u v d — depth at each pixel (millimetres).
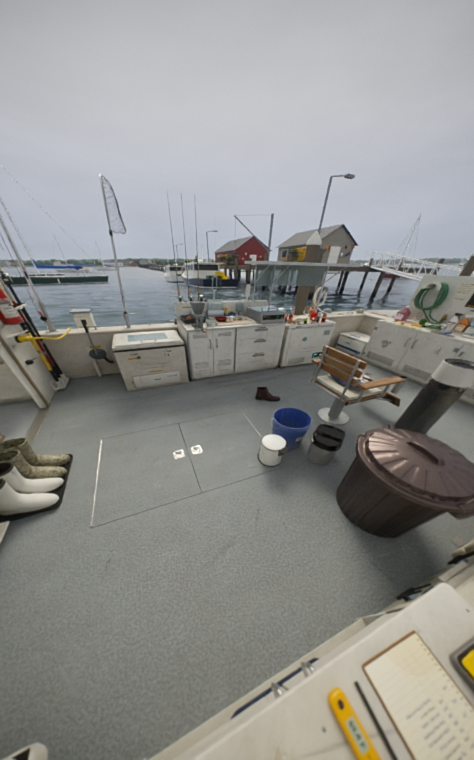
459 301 2835
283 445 1646
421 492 955
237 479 1641
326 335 3322
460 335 2712
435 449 1113
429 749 393
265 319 2786
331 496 1540
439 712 426
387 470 1038
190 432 2079
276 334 2977
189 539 1278
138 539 1271
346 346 4099
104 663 878
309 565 1183
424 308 3086
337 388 1976
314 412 2416
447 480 971
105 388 2746
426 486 957
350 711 417
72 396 2567
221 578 1124
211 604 1037
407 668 472
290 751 390
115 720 770
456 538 1318
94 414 2281
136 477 1633
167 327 2952
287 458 1832
